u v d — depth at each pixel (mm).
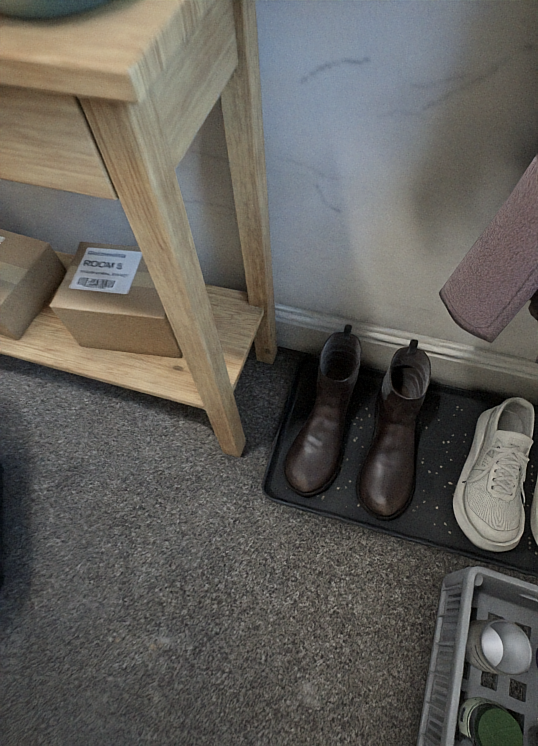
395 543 890
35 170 410
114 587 881
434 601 839
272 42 553
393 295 867
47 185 422
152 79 308
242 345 869
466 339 911
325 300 941
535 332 835
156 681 804
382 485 886
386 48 521
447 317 873
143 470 989
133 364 862
